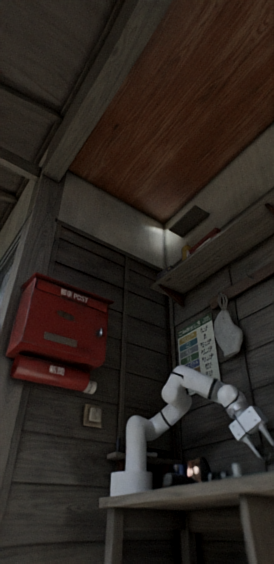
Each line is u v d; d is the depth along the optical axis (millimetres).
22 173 2040
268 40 1652
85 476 1393
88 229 2058
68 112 1992
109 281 1970
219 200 2116
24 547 1184
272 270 1571
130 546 1384
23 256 1687
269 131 1961
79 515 1318
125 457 1447
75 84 1959
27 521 1213
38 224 1839
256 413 1193
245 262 1764
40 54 1809
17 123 2098
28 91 1957
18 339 1336
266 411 1383
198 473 1226
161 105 1875
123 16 1574
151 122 1950
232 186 2059
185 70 1740
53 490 1305
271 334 1484
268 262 1637
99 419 1495
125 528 1270
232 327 1592
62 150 1919
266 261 1650
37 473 1294
